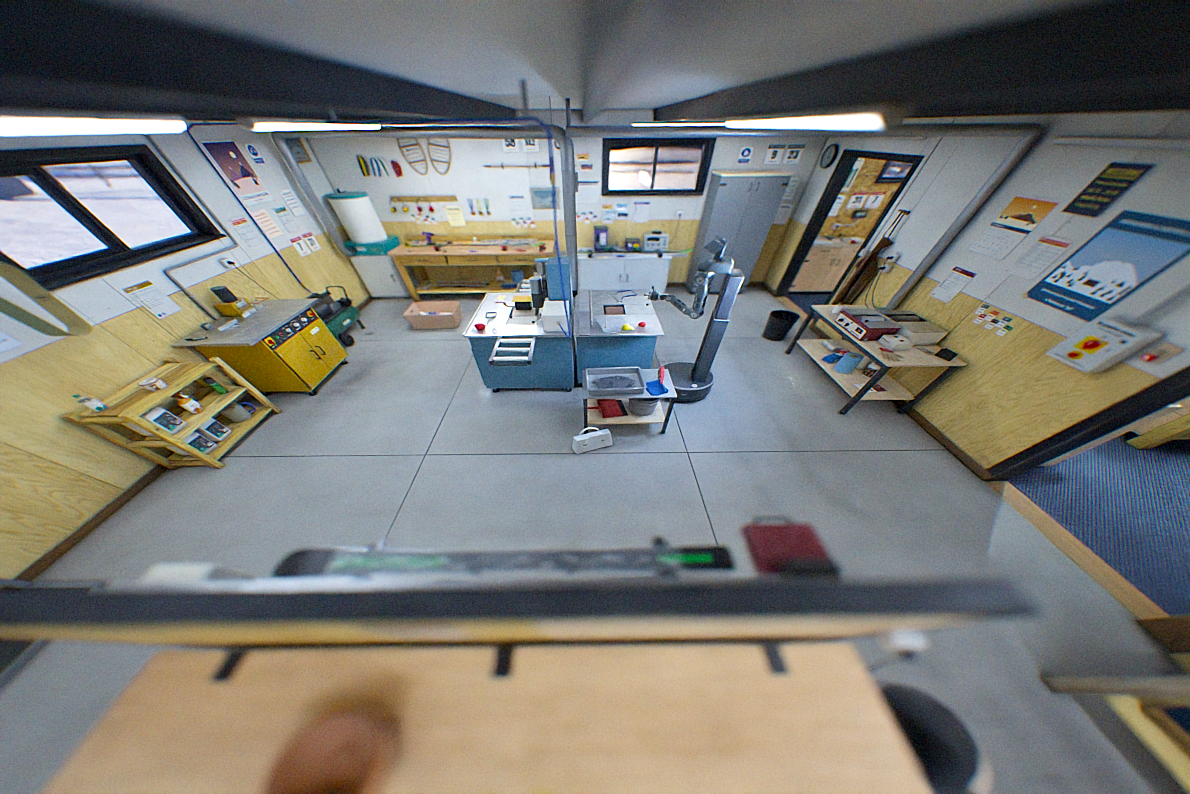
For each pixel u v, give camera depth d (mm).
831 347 3678
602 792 855
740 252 4894
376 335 4453
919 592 745
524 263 4778
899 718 1469
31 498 2053
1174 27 496
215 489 2560
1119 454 2793
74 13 519
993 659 1725
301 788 847
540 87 1823
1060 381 2169
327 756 898
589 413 2981
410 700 994
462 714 970
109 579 2051
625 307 3235
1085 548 2175
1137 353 1865
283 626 747
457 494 2516
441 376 3712
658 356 4015
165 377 2546
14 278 1945
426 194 4637
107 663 1728
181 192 2839
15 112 972
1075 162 2087
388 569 1236
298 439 2968
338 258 4655
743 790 857
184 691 1012
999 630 1824
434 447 2887
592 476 2640
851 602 730
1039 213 2252
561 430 3042
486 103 2767
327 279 4448
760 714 967
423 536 2258
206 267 3025
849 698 993
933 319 2952
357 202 4339
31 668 1713
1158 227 1789
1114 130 1932
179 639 986
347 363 3925
